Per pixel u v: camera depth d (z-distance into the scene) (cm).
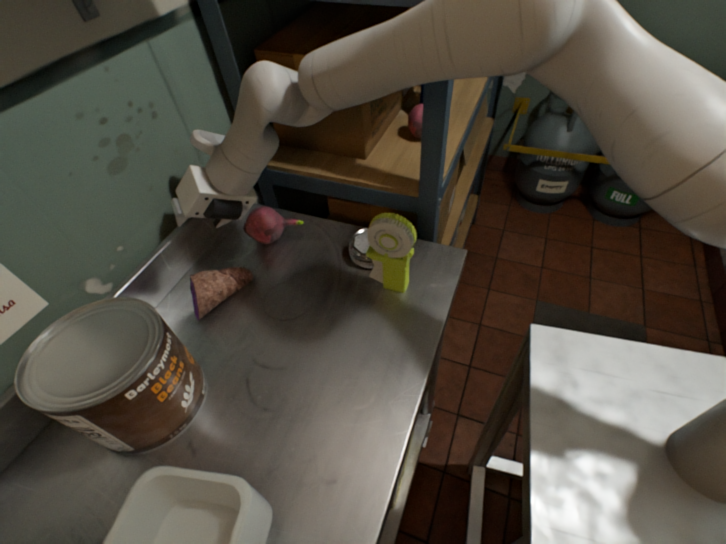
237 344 65.2
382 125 90.7
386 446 53.6
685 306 169.7
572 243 196.9
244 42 81.0
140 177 65.9
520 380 77.7
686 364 63.8
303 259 76.9
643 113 33.5
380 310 68.1
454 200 135.5
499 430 97.9
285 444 54.5
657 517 51.1
